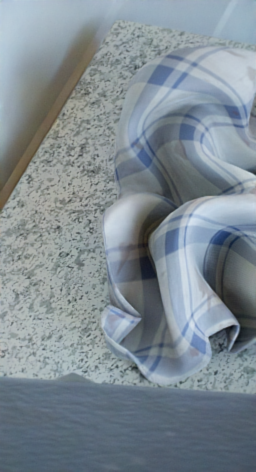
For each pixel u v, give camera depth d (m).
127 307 0.626
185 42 0.758
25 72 0.742
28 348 0.651
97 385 0.050
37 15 0.740
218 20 0.996
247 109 0.660
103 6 0.812
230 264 0.629
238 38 1.044
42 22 0.747
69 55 0.786
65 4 0.767
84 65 0.810
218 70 0.650
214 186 0.644
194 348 0.606
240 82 0.654
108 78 0.753
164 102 0.651
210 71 0.648
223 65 0.652
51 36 0.760
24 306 0.667
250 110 0.665
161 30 0.768
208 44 0.753
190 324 0.607
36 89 0.759
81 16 0.789
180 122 0.655
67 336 0.650
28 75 0.746
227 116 0.664
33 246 0.689
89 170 0.713
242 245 0.628
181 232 0.613
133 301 0.636
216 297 0.617
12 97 0.736
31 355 0.648
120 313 0.617
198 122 0.653
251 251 0.622
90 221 0.692
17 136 0.751
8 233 0.698
